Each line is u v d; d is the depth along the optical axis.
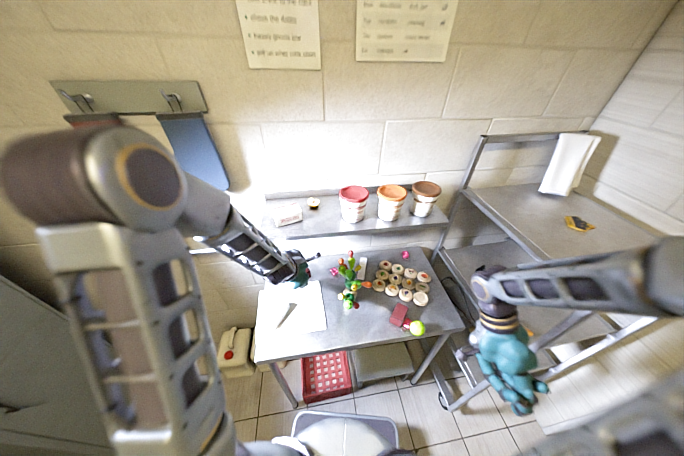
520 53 0.767
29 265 0.988
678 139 0.766
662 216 0.818
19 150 0.197
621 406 0.215
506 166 1.065
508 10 0.686
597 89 0.894
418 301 1.016
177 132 0.695
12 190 0.196
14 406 0.758
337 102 0.772
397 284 1.097
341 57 0.693
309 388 1.495
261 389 1.494
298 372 1.575
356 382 1.538
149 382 0.257
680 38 0.743
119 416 0.263
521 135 0.875
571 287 0.340
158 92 0.658
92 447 1.025
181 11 0.577
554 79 0.842
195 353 0.286
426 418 1.402
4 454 0.828
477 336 0.582
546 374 1.209
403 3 0.633
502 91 0.839
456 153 0.975
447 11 0.660
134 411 0.285
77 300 0.241
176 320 0.277
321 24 0.636
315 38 0.650
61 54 0.591
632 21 0.760
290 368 1.592
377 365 1.420
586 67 0.832
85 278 1.086
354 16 0.637
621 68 0.856
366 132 0.854
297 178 0.930
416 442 1.317
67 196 0.196
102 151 0.199
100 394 0.253
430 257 1.433
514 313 0.539
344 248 1.249
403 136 0.887
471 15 0.678
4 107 0.640
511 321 0.520
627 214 0.909
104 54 0.605
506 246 1.273
